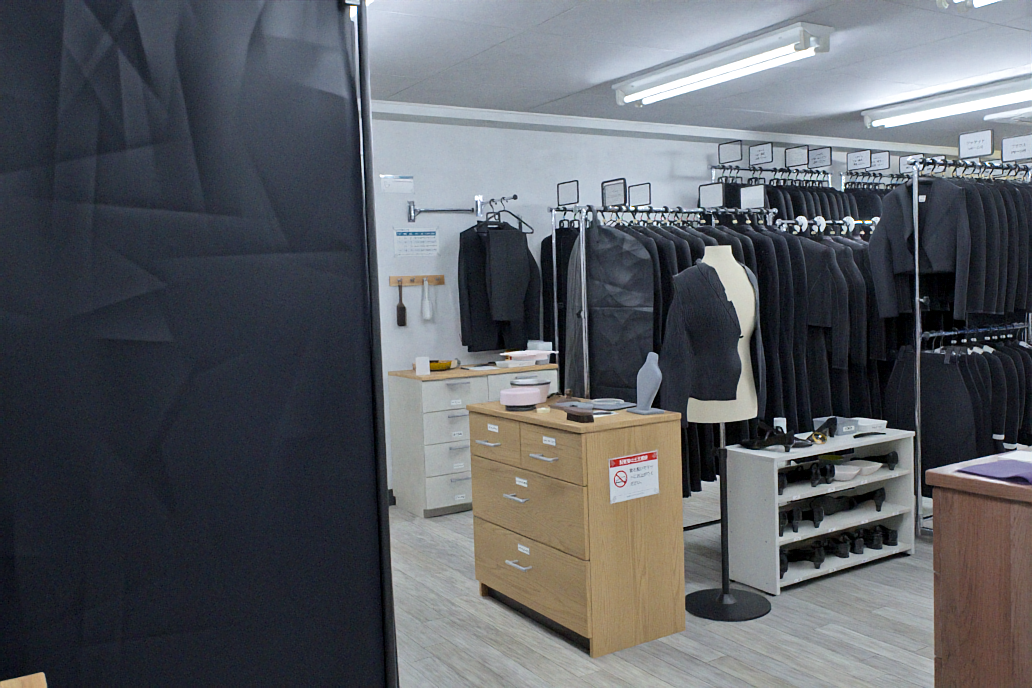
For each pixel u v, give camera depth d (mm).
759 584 3776
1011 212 4164
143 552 1728
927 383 4246
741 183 6510
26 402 1615
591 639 3170
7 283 1595
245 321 1815
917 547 4310
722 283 3448
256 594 1851
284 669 1901
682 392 3446
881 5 3677
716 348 3443
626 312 3776
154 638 1743
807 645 3216
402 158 5502
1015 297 4251
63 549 1654
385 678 2044
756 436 4154
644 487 3264
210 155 1768
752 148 6602
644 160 6493
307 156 1884
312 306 1907
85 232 1660
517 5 3504
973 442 4060
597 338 3898
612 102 5464
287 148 1859
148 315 1720
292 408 1891
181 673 1773
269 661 1877
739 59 4272
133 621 1722
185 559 1768
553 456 3272
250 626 1846
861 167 7076
